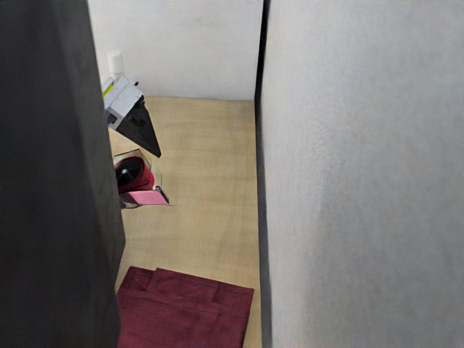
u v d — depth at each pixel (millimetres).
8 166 116
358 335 216
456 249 131
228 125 844
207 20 825
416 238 158
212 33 841
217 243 634
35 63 129
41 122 135
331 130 293
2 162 113
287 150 497
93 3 808
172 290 571
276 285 533
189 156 772
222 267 604
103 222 317
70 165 162
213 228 654
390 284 179
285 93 539
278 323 500
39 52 131
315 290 317
